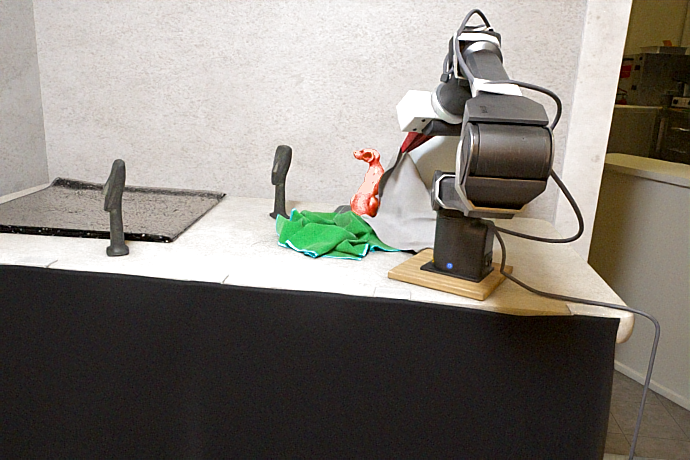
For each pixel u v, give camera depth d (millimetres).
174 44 1355
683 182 1868
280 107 1367
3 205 1119
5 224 996
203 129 1402
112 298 834
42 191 1253
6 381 891
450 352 797
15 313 857
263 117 1378
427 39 1290
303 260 928
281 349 823
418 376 811
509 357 789
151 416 885
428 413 825
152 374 859
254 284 819
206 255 928
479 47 731
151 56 1369
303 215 1107
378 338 802
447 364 801
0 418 911
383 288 817
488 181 562
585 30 1233
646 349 2056
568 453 809
